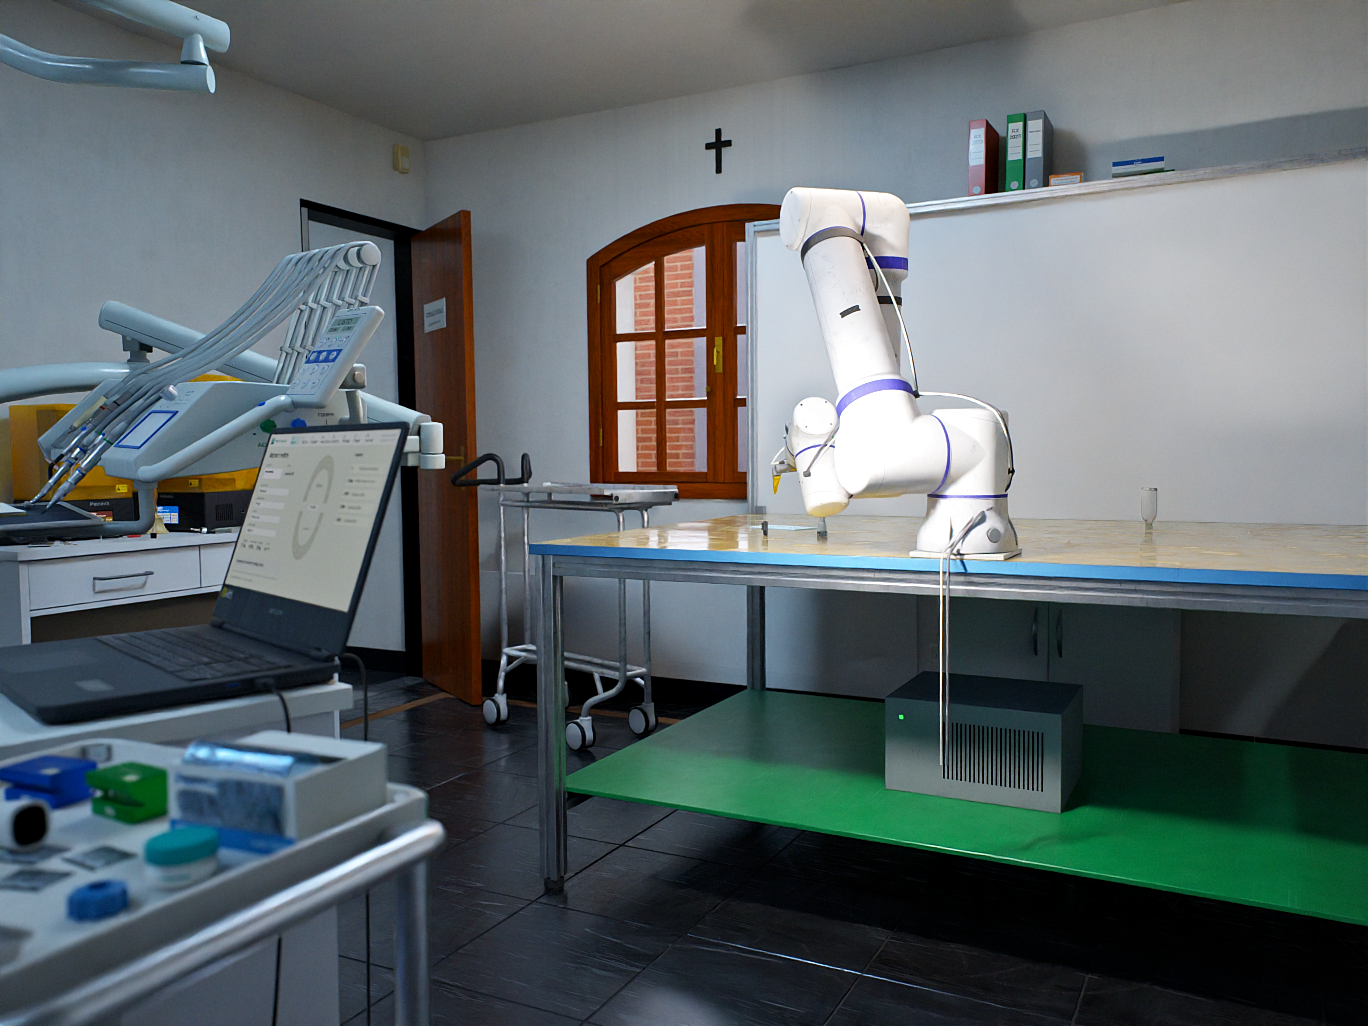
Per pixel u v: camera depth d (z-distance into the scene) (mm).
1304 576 1861
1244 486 3053
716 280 4317
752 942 2340
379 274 5142
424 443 2637
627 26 3651
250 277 4140
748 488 3712
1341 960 2265
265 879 687
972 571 2115
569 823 3093
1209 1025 2011
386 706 4548
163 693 1084
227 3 3471
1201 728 3638
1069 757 2539
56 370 2674
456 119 4646
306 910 632
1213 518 3093
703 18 3590
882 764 2823
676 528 3053
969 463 2124
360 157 4630
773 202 4213
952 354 3398
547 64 3999
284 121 4272
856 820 2400
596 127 4554
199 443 1951
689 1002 2092
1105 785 2642
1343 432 2940
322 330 2507
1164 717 3281
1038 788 2455
